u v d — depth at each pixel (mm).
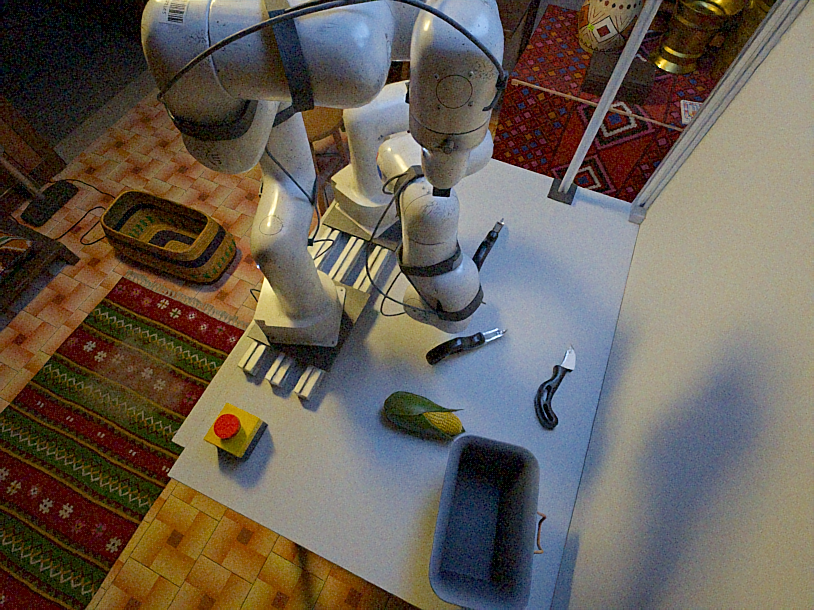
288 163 603
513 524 621
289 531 695
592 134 866
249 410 784
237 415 727
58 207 1962
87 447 1495
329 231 936
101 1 2422
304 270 643
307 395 768
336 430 770
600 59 1372
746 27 1281
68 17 2670
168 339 1686
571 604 590
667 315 649
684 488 442
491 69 331
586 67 1464
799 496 307
